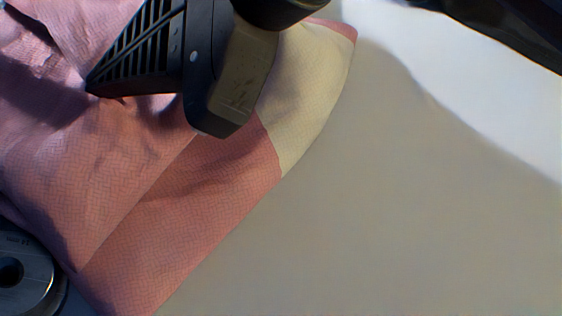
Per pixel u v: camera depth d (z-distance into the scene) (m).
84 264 0.730
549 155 0.828
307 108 0.797
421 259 0.797
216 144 0.799
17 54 0.814
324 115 0.806
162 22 0.684
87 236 0.723
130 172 0.725
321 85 0.798
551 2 0.402
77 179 0.716
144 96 0.762
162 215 0.767
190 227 0.766
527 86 0.849
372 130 0.832
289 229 0.803
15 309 0.752
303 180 0.817
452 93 0.845
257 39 0.633
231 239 0.799
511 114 0.840
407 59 0.855
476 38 0.863
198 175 0.788
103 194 0.720
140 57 0.693
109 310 0.758
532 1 0.414
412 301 0.786
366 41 0.860
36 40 0.823
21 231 0.772
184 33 0.662
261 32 0.636
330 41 0.820
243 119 0.639
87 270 0.753
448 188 0.817
